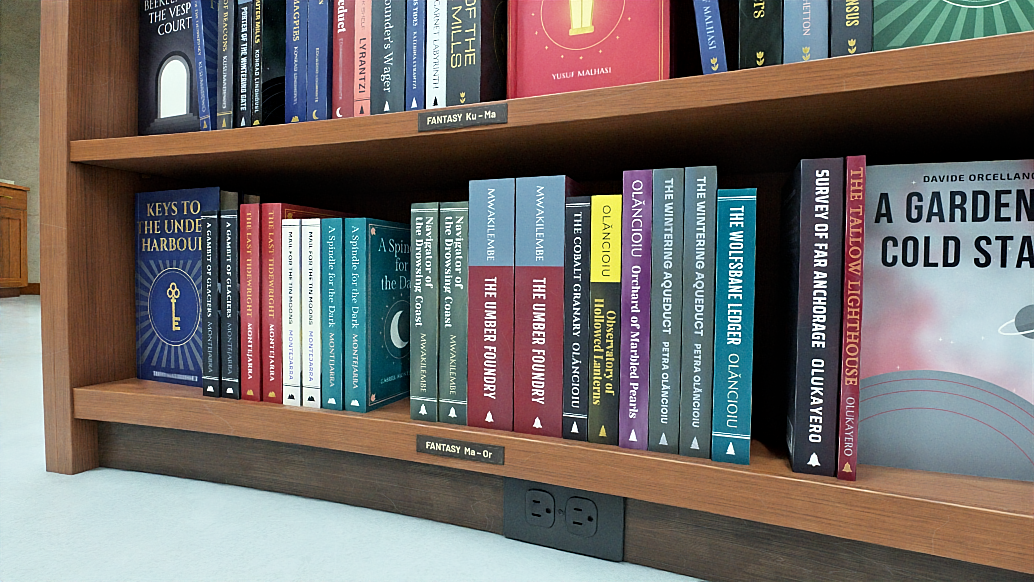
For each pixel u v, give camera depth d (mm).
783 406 459
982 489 352
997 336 370
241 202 651
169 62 657
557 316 464
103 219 648
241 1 572
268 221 568
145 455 632
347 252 541
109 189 654
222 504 555
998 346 370
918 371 388
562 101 441
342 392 545
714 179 409
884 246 394
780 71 372
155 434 628
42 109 611
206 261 590
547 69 496
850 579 380
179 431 620
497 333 485
